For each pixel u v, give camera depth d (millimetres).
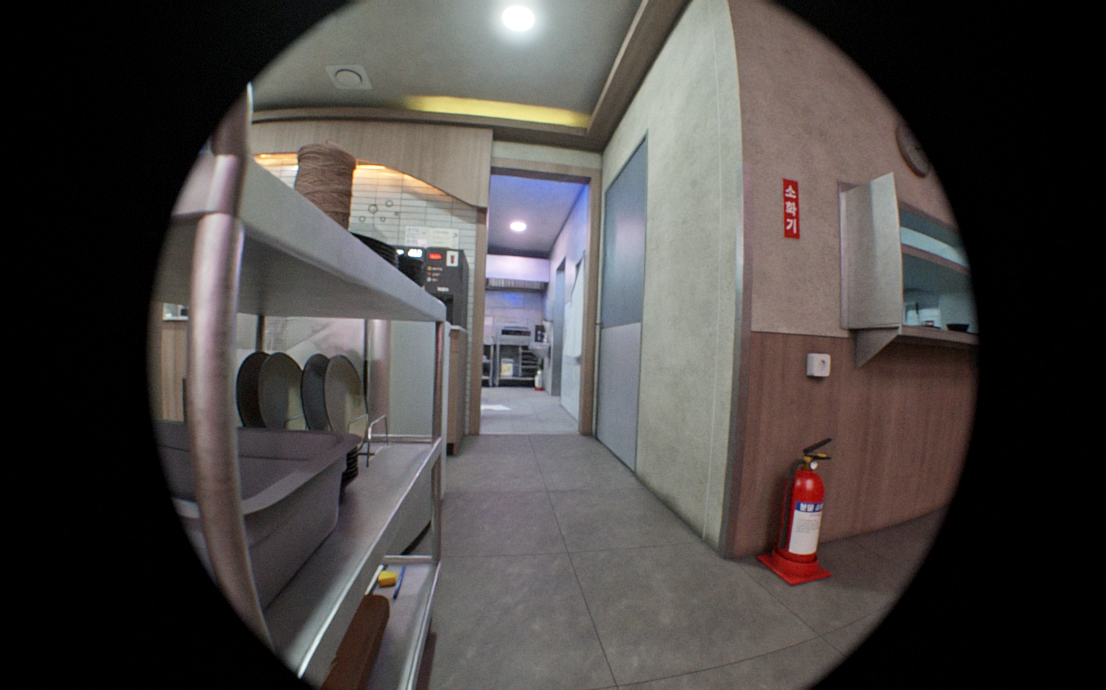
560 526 1530
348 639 573
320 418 732
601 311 3117
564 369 4722
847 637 800
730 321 1333
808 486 1140
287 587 314
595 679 752
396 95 2637
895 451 1433
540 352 5990
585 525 1548
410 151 2791
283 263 251
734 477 1279
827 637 822
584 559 1280
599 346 3109
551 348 5991
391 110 2695
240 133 151
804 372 1324
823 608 955
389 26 1915
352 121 2698
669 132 1857
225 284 159
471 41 2107
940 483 1521
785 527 1169
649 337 2067
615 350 2694
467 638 865
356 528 454
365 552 375
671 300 1814
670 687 723
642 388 2140
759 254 1277
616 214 2789
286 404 746
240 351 1055
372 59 2207
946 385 1498
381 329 1086
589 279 3204
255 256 227
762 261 1279
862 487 1401
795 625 898
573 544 1385
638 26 1792
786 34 1296
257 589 264
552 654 828
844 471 1377
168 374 2063
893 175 1117
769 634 875
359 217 2868
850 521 1396
